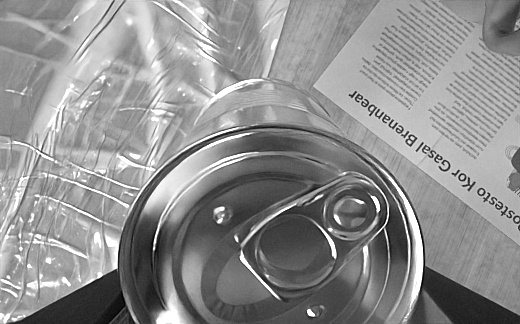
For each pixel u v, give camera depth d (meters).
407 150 0.265
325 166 0.098
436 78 0.265
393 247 0.105
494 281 0.262
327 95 0.266
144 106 0.268
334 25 0.268
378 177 0.099
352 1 0.268
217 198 0.101
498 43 0.215
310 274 0.109
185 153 0.094
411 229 0.103
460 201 0.263
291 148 0.097
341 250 0.102
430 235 0.263
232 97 0.159
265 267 0.109
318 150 0.097
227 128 0.092
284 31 0.268
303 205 0.099
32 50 0.271
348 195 0.099
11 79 0.271
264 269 0.105
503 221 0.262
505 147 0.263
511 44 0.204
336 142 0.098
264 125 0.092
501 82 0.264
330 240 0.102
